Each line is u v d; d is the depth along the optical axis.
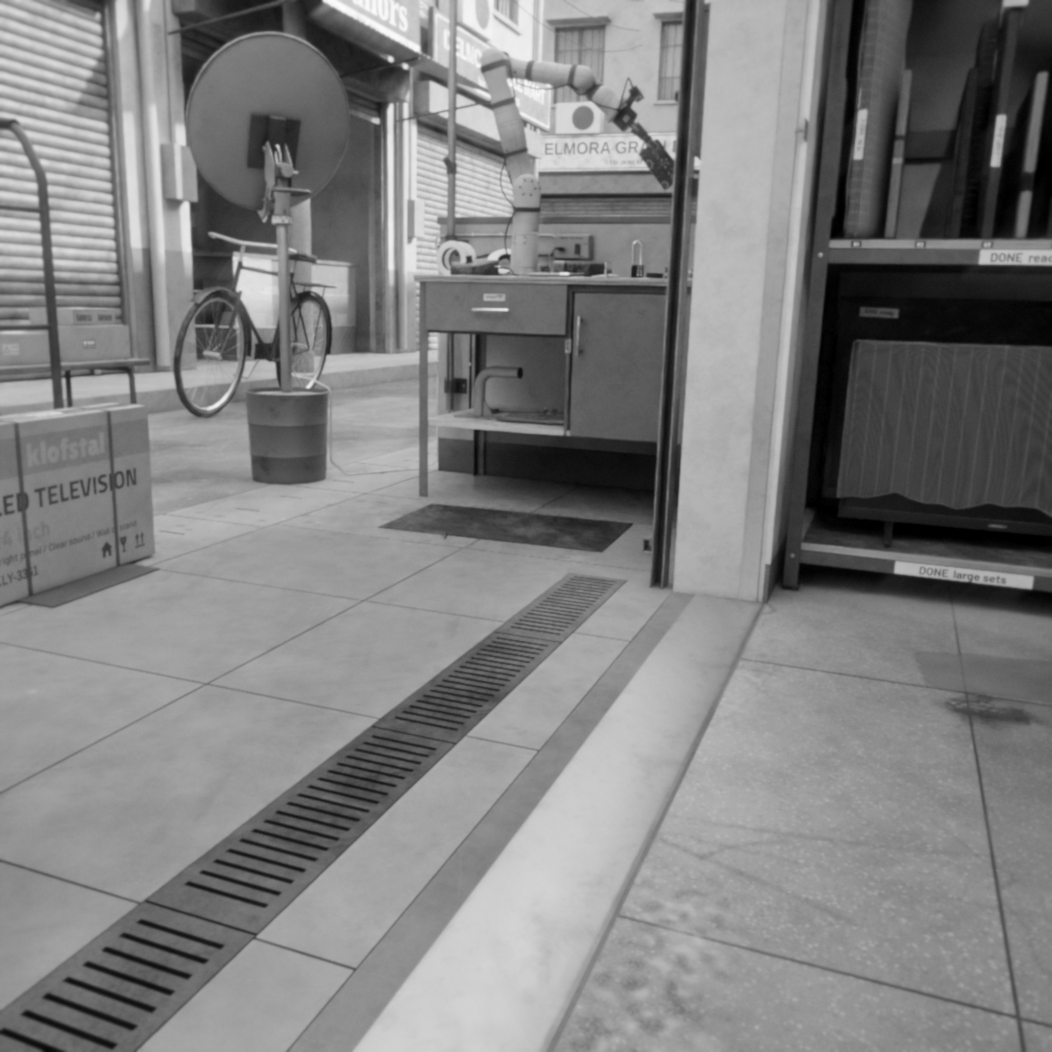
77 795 1.352
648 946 1.065
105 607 2.162
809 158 2.163
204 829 1.275
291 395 3.552
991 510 2.333
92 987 0.984
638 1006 0.974
